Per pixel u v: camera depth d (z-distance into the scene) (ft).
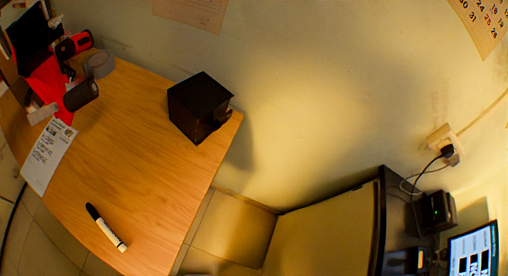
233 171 2.931
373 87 1.068
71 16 1.218
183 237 0.991
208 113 1.123
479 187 0.980
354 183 2.069
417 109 1.000
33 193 2.020
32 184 0.647
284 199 3.204
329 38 0.947
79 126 1.067
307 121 1.567
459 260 0.680
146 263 0.812
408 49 0.742
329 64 1.087
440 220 1.140
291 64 1.197
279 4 0.884
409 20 0.607
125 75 1.482
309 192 2.657
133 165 1.114
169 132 1.346
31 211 1.783
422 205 1.524
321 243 1.970
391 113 1.148
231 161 2.669
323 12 0.831
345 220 1.808
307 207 2.817
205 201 3.769
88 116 1.141
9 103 0.704
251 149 2.230
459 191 1.325
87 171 0.945
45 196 0.683
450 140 0.901
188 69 1.537
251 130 1.938
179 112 1.212
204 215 3.597
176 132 1.366
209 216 3.620
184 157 1.284
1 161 1.033
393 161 1.517
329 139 1.640
